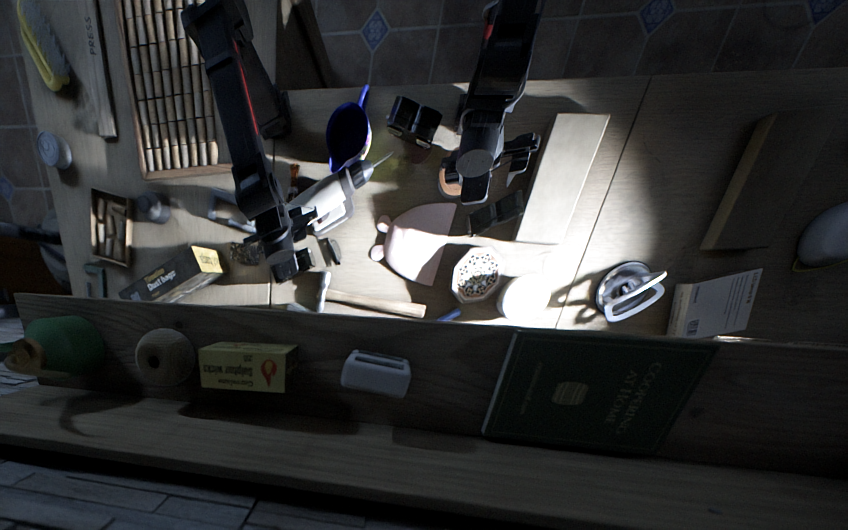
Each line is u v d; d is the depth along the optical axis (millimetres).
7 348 507
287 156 1009
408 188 983
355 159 912
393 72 1475
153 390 600
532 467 437
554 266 991
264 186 690
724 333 929
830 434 427
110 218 1172
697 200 874
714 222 875
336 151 971
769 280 911
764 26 1230
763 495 400
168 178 1086
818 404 417
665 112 822
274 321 507
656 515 354
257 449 447
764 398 425
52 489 424
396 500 378
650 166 866
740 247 862
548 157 863
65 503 402
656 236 919
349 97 926
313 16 1178
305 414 561
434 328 468
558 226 916
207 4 596
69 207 1196
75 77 1032
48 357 511
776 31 1230
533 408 466
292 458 430
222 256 1163
